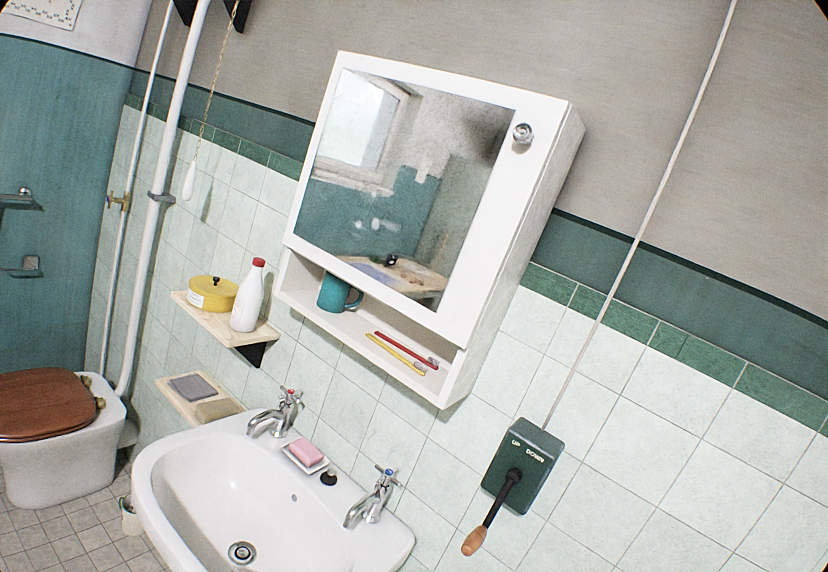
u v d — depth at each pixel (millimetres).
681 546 684
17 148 1415
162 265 1523
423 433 957
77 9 1360
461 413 904
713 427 658
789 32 565
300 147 1130
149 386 1626
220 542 918
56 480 1391
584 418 771
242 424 1109
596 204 751
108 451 1535
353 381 1059
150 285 1579
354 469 1070
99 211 1784
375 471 1035
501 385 854
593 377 760
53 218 1635
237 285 1286
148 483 825
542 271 799
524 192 663
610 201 738
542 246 805
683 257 681
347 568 860
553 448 747
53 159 1543
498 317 809
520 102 658
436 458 941
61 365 1907
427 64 917
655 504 707
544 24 779
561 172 735
